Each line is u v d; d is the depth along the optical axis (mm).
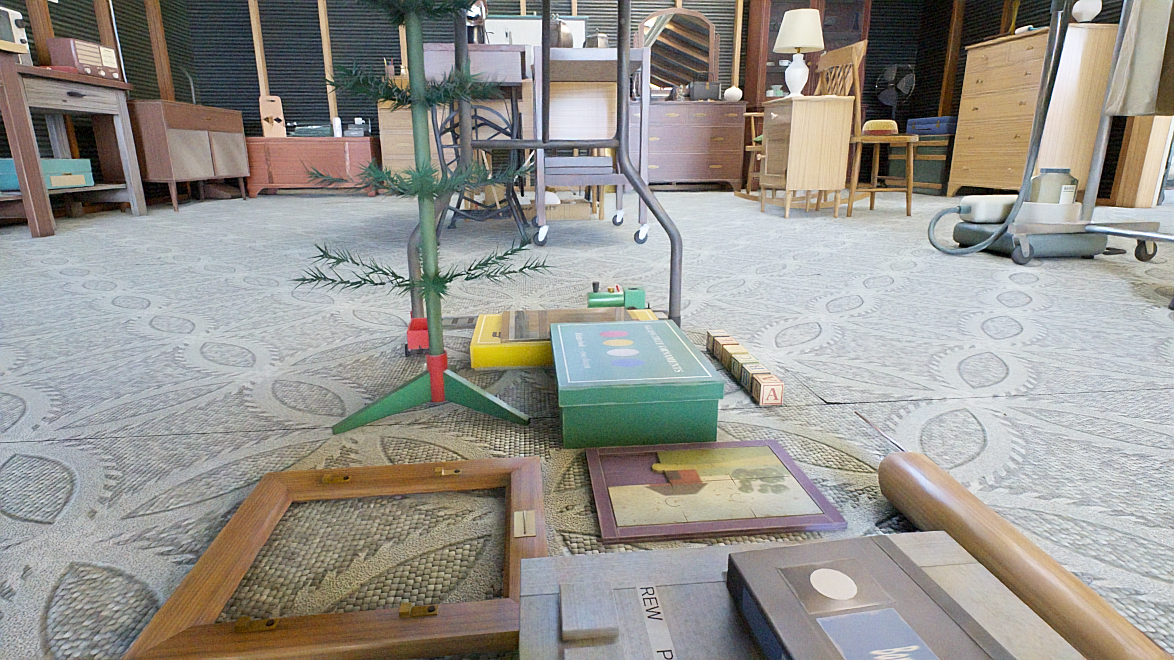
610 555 389
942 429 799
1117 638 388
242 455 742
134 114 3740
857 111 3233
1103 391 929
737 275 1803
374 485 642
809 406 874
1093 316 1335
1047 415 839
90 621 479
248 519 575
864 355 1090
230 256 2200
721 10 5662
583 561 384
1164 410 853
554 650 315
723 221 3205
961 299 1495
